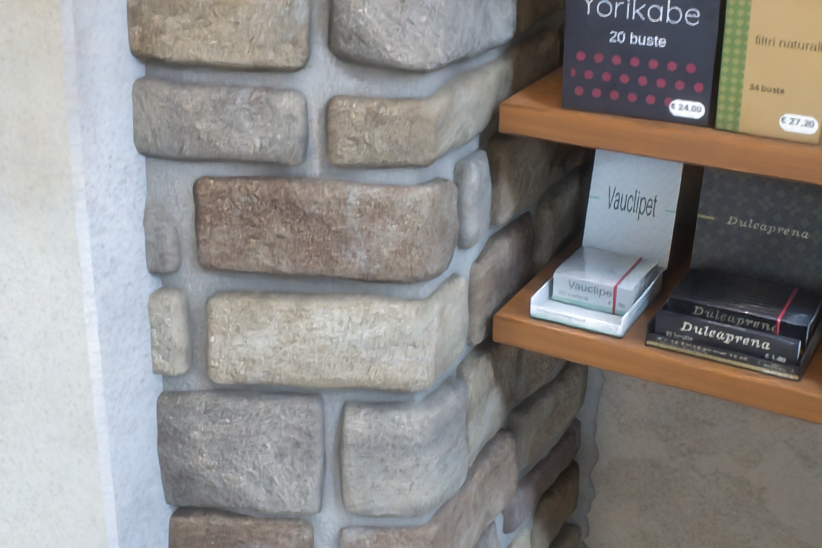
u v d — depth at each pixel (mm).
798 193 1014
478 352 1067
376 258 928
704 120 902
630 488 1352
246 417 989
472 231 986
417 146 897
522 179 1055
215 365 977
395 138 895
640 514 1355
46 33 840
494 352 1078
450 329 977
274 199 923
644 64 910
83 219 885
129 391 964
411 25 862
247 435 995
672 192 1073
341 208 918
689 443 1296
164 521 1037
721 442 1275
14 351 969
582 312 1034
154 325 971
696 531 1325
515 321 1027
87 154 872
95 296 908
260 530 1035
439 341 963
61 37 834
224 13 872
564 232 1173
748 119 882
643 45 906
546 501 1294
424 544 1021
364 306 947
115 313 932
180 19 877
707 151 893
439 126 900
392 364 959
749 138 879
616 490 1362
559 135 951
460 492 1069
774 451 1247
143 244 947
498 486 1137
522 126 965
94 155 879
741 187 1037
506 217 1045
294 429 989
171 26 880
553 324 1019
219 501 1022
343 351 957
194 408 995
